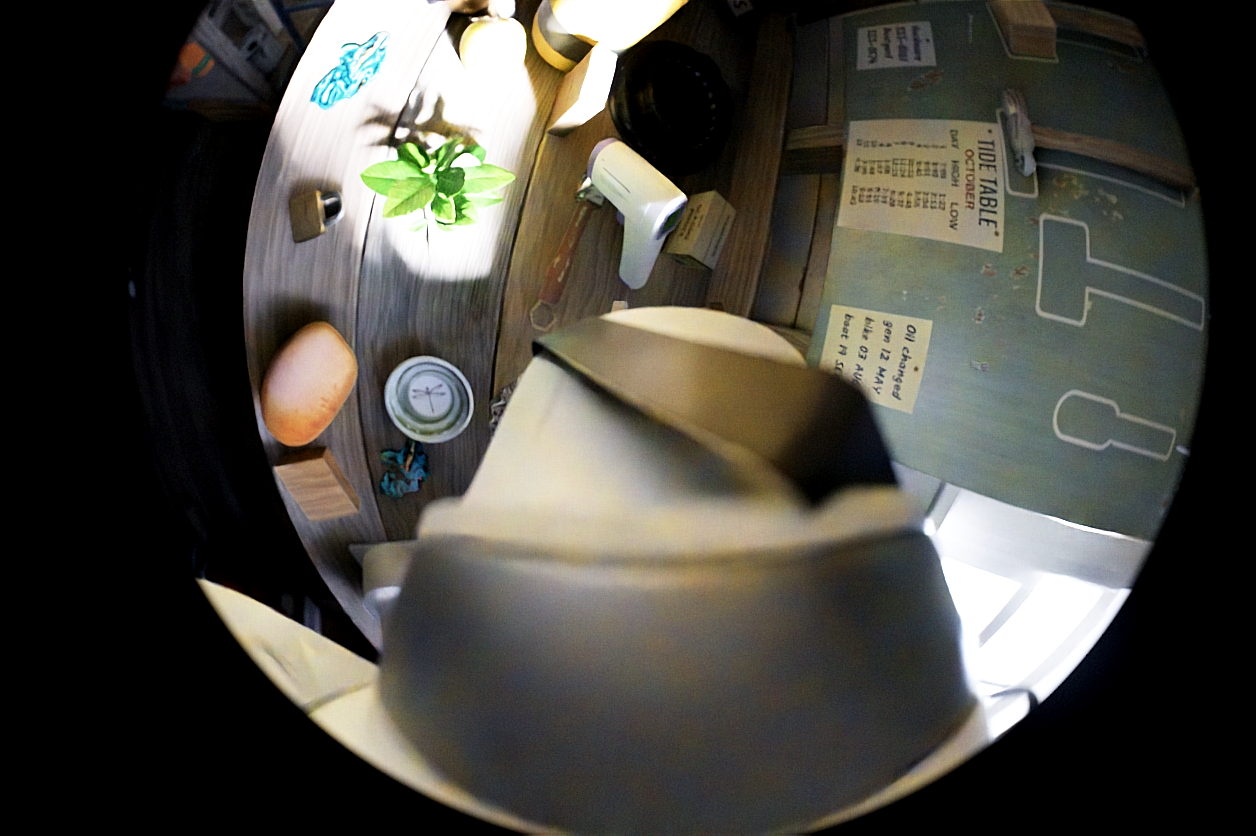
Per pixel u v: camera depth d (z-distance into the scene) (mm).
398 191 158
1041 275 143
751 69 456
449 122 221
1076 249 107
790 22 392
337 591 130
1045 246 139
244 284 99
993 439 161
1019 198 160
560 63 255
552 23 202
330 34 99
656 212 246
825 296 336
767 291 517
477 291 275
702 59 334
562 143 300
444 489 267
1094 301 89
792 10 327
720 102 383
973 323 201
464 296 268
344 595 136
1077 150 81
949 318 222
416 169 185
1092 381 81
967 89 191
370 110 165
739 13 358
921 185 251
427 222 218
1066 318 117
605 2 167
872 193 299
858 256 309
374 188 161
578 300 349
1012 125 136
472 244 264
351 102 148
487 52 181
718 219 381
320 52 100
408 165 180
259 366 115
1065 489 75
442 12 173
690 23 361
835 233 334
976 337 197
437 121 213
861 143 309
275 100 218
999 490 139
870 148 300
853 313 306
